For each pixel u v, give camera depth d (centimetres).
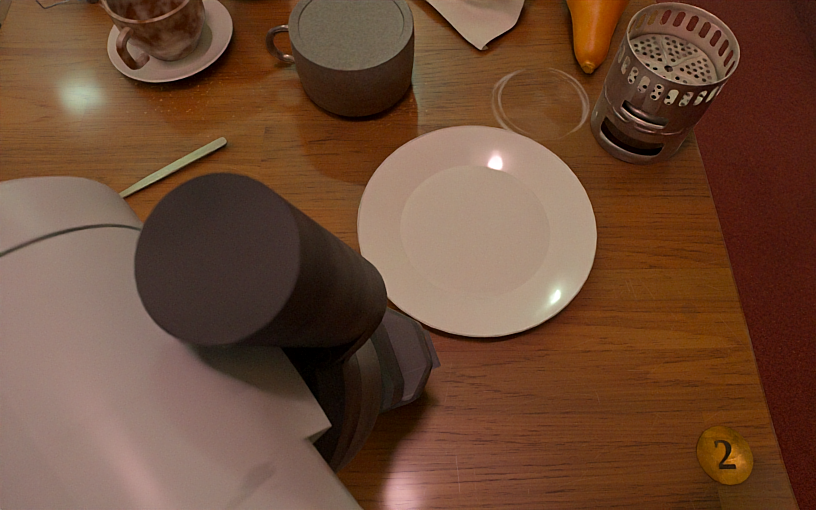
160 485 10.6
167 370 11.9
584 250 46.2
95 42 57.9
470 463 40.5
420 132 53.2
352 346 18.4
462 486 39.8
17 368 11.1
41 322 11.5
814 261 80.3
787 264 80.0
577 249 46.4
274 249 10.8
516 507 39.3
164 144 52.3
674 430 41.5
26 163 51.4
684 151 52.4
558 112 54.3
